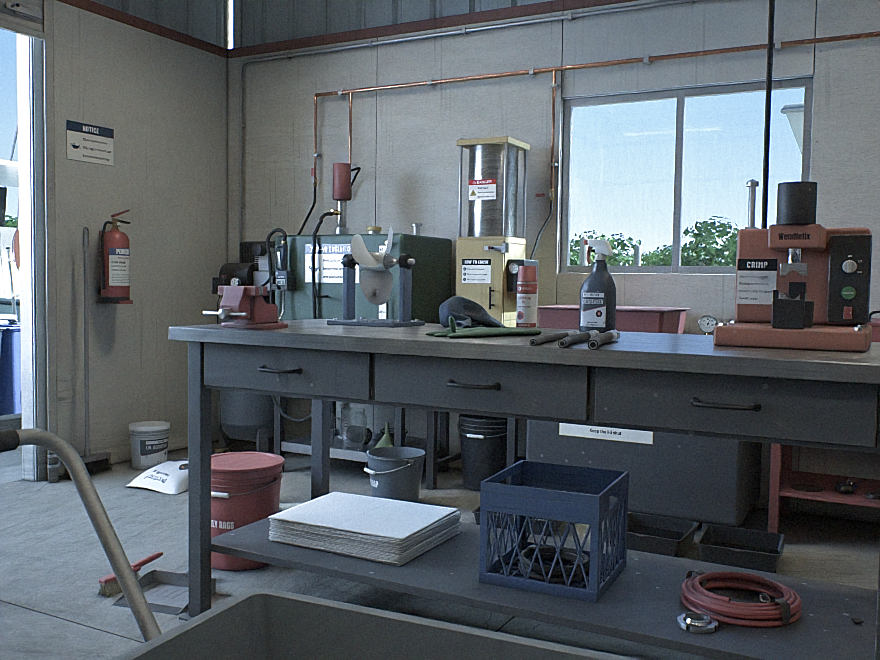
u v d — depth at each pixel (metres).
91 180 4.572
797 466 3.950
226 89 5.448
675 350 1.938
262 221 5.367
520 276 2.717
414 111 4.821
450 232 4.746
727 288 4.063
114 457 4.779
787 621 2.075
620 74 4.262
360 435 4.742
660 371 1.921
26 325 4.326
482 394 2.132
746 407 1.799
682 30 4.112
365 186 4.996
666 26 4.146
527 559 2.440
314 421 3.149
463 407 2.159
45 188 4.234
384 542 2.494
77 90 4.473
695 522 3.461
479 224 4.224
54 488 4.215
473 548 2.646
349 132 4.979
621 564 2.447
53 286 4.291
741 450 3.473
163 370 5.073
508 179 4.211
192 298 5.258
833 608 2.198
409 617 1.066
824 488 3.546
